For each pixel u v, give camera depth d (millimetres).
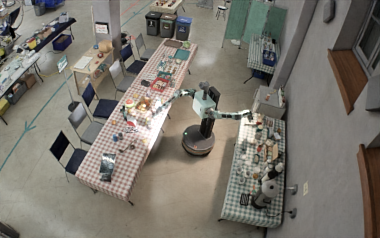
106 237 2930
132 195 3459
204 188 3682
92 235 2908
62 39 5899
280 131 3596
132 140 3264
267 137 3545
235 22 6050
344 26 2190
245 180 3014
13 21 5753
